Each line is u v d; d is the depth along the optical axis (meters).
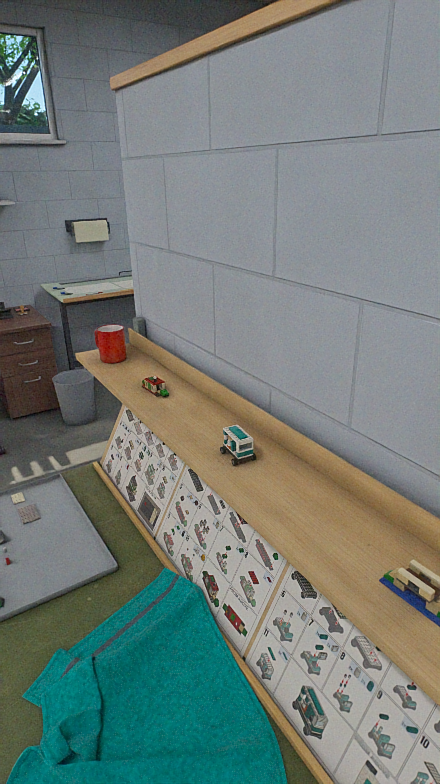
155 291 1.414
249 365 1.078
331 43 0.696
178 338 1.356
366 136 0.682
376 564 0.682
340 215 0.756
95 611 1.109
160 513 1.330
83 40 3.884
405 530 0.746
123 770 0.793
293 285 0.889
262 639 0.967
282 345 0.959
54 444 3.529
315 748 0.828
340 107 0.708
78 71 3.939
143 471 1.444
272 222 0.898
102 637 1.042
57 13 3.734
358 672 0.801
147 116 1.210
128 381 1.301
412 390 0.717
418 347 0.691
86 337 4.735
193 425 1.068
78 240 4.279
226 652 0.991
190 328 1.280
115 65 4.065
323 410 0.899
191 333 1.282
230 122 0.934
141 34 4.089
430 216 0.628
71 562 1.247
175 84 1.067
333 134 0.731
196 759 0.802
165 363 1.386
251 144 0.897
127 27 4.016
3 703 0.919
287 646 0.918
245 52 0.853
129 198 1.417
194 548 1.188
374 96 0.657
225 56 0.901
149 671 0.969
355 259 0.751
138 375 1.339
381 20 0.623
